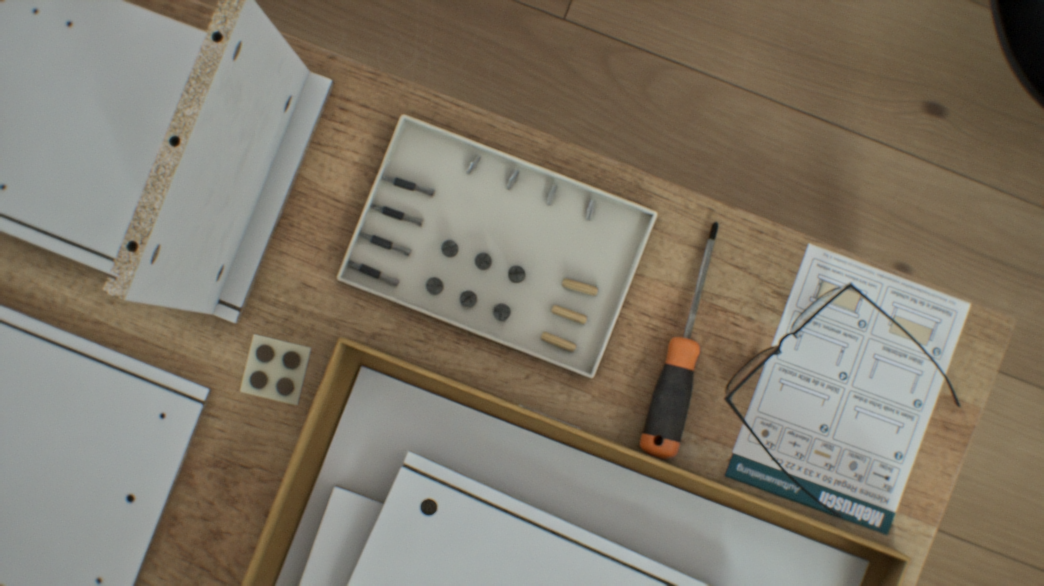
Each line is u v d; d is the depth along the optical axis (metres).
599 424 1.407
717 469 1.406
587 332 1.407
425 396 1.402
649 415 1.383
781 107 1.880
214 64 1.101
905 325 1.409
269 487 1.406
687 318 1.411
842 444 1.406
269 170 1.398
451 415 1.401
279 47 1.257
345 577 1.380
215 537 1.404
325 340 1.410
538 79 1.881
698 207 1.414
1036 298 1.871
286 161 1.400
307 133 1.401
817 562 1.396
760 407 1.407
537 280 1.409
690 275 1.412
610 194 1.401
